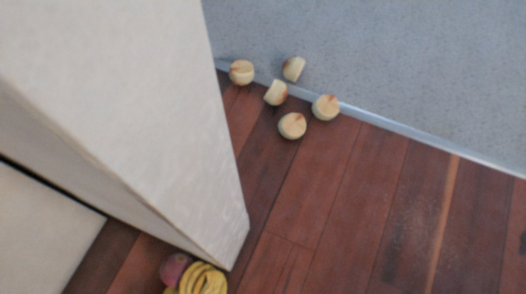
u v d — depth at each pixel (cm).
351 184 87.0
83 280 78.0
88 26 13.1
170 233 45.1
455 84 99.3
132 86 17.2
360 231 82.0
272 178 87.9
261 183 87.4
